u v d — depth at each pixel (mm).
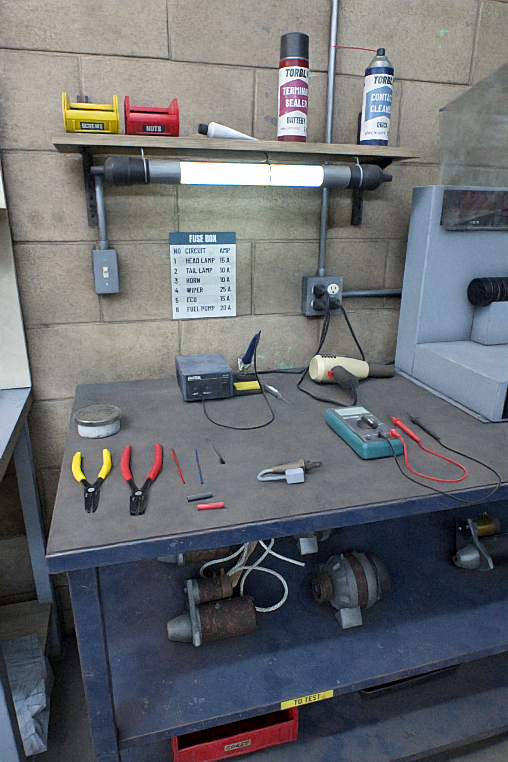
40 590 1411
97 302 1267
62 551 670
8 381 1250
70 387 1318
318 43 1206
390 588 1137
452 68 1310
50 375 1294
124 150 1069
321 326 1452
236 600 1090
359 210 1365
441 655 1045
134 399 1199
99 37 1086
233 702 943
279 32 1176
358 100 1273
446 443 985
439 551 1367
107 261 1199
